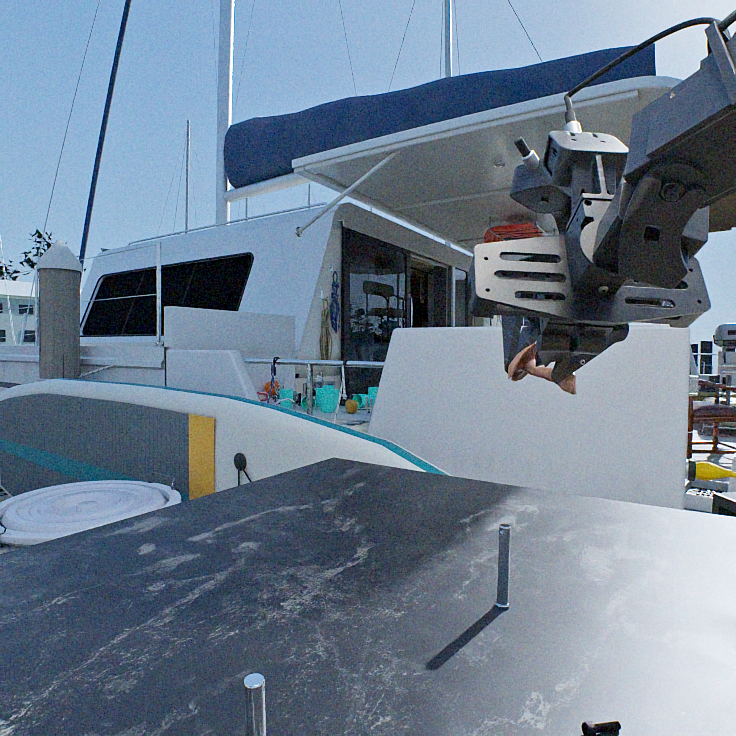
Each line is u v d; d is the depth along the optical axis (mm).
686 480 3572
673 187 203
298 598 531
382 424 1863
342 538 704
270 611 503
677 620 476
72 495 1371
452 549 666
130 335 4693
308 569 603
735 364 4782
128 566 598
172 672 399
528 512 816
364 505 854
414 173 3473
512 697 373
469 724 345
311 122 5966
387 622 484
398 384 1822
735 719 336
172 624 473
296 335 3559
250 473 1488
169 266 4831
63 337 2812
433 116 5137
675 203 208
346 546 675
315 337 3653
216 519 774
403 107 5299
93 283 5524
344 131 5723
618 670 402
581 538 699
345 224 3853
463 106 4948
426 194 3958
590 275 286
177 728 337
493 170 3387
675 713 347
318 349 3686
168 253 4887
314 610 506
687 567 595
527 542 688
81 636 445
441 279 5693
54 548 643
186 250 4732
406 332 1799
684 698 363
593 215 287
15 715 338
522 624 478
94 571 581
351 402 2385
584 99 2360
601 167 300
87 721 338
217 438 1568
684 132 186
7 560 599
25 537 1072
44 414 2208
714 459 4241
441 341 1725
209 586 554
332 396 2436
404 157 3175
